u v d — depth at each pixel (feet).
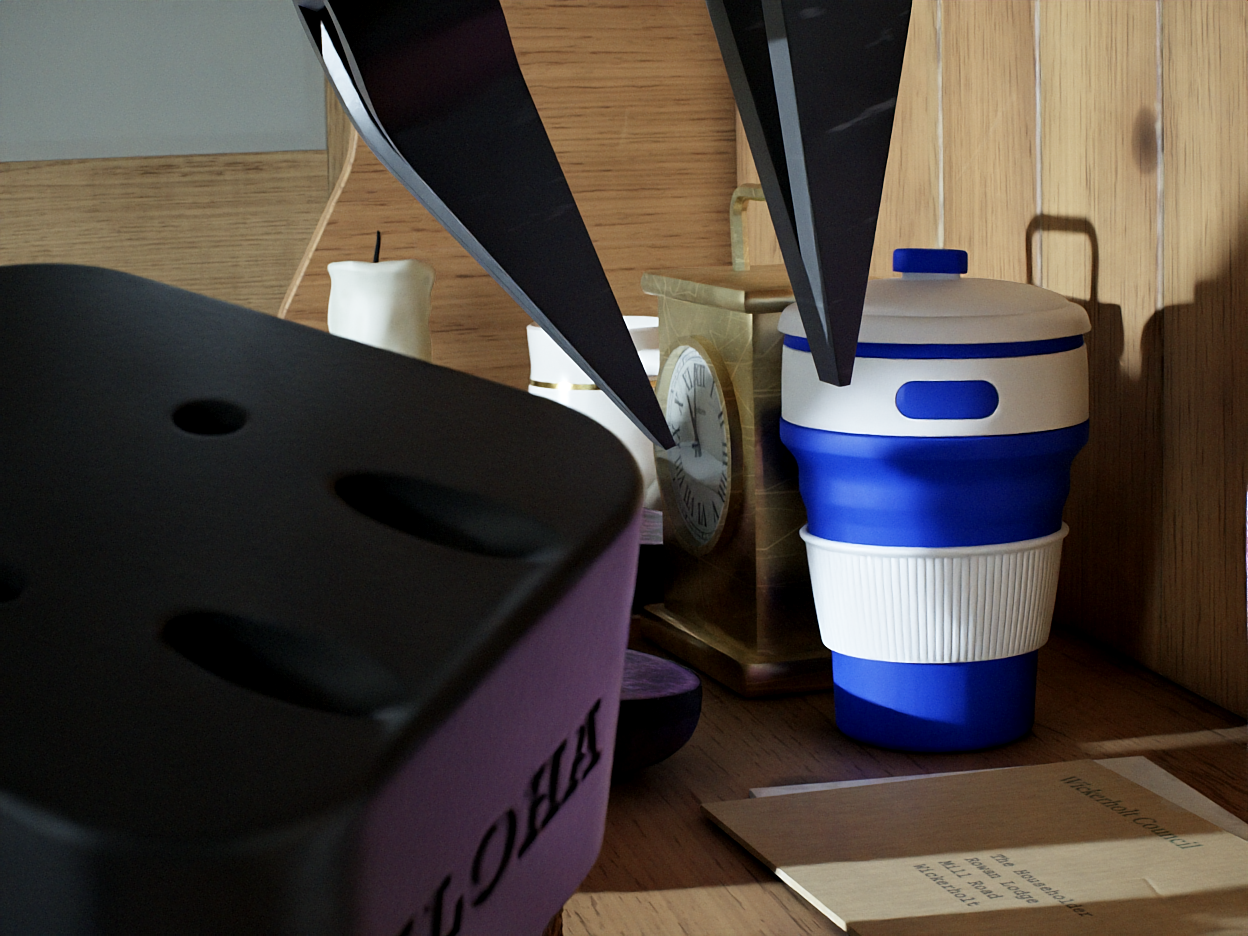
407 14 0.964
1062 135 2.625
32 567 0.386
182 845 0.331
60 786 0.338
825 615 2.248
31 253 7.298
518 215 1.021
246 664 0.380
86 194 7.310
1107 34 2.493
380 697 0.370
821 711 2.378
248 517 0.406
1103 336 2.554
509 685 0.387
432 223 3.813
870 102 1.044
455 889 0.391
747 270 2.610
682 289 2.528
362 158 3.775
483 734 0.383
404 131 0.998
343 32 0.959
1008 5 2.749
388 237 3.801
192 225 7.394
